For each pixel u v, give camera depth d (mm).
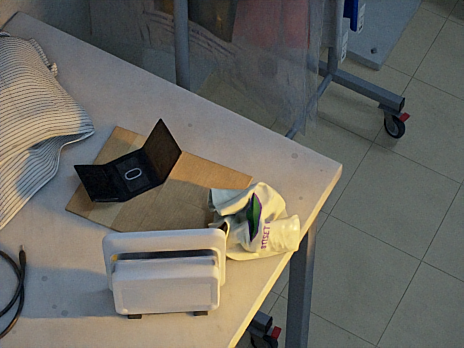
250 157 2191
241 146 2209
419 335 3032
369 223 3268
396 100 3380
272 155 2194
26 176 2132
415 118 3522
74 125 2189
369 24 3741
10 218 2093
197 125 2242
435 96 3581
